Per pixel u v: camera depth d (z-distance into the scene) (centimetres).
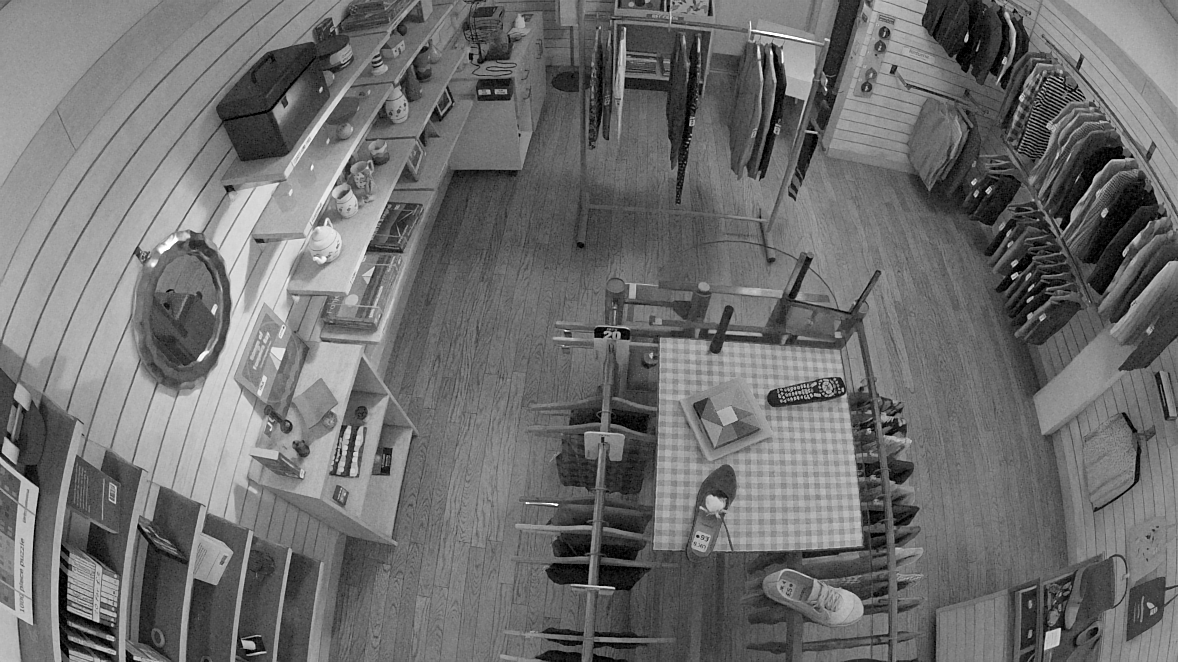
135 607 84.8
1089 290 225.5
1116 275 159.2
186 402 123.6
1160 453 139.5
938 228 354.3
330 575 212.3
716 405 126.2
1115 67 151.6
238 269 148.1
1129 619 119.1
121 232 90.4
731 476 116.8
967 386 279.5
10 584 30.1
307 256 188.4
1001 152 318.3
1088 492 205.4
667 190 361.9
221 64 116.2
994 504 236.6
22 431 49.6
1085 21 164.7
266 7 128.6
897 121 349.1
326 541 212.6
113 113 76.2
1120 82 152.4
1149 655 82.1
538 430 148.8
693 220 346.5
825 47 215.8
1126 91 148.4
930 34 257.5
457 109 295.8
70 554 53.9
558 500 135.2
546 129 400.2
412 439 262.8
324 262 181.0
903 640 120.6
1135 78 132.8
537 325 301.0
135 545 92.3
